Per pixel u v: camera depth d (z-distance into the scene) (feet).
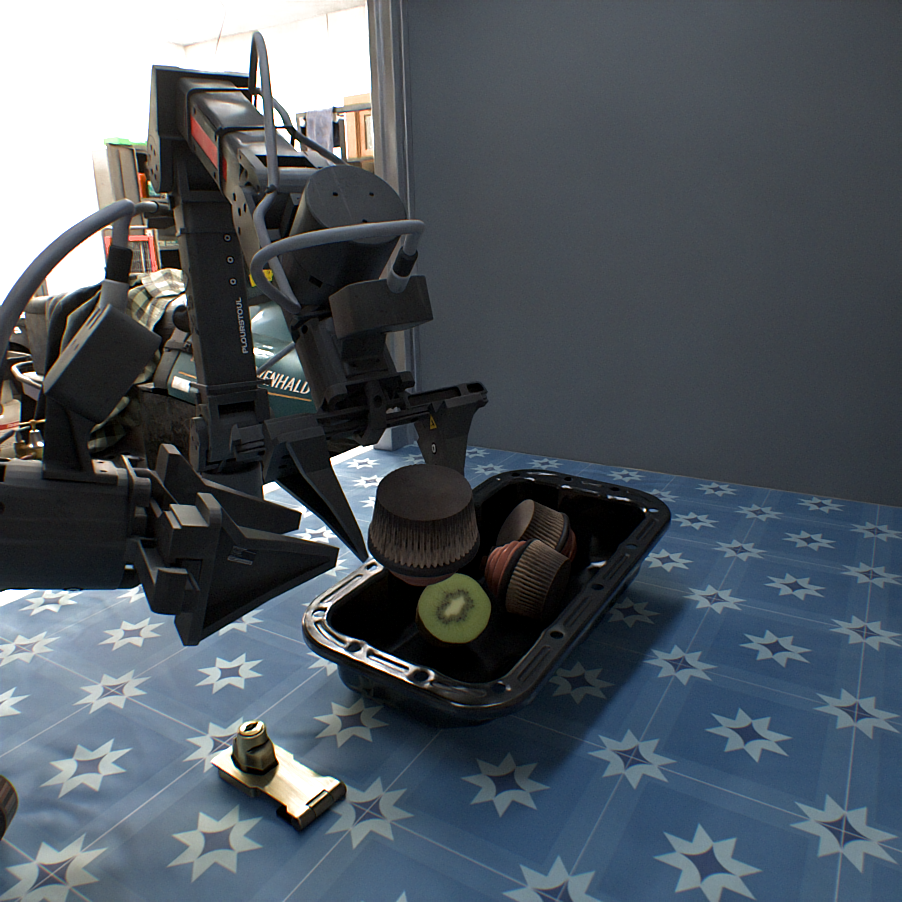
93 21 17.443
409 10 3.221
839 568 2.207
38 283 0.849
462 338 3.471
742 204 2.708
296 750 1.488
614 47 2.813
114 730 1.565
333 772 1.424
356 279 1.458
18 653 1.870
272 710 1.616
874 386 2.621
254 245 1.598
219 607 1.093
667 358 2.986
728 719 1.545
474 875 1.187
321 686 1.697
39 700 1.675
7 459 1.050
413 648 1.812
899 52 2.363
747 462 2.916
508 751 1.468
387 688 1.539
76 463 1.081
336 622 1.652
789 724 1.524
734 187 2.709
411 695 1.393
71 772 1.444
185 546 0.972
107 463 1.131
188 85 2.049
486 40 3.071
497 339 3.374
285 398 5.903
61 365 1.035
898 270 2.502
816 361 2.701
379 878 1.187
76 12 16.731
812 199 2.587
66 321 8.969
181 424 6.550
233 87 2.116
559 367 3.245
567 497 2.214
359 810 1.328
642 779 1.383
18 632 1.971
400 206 1.451
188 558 0.987
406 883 1.176
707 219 2.783
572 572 2.196
